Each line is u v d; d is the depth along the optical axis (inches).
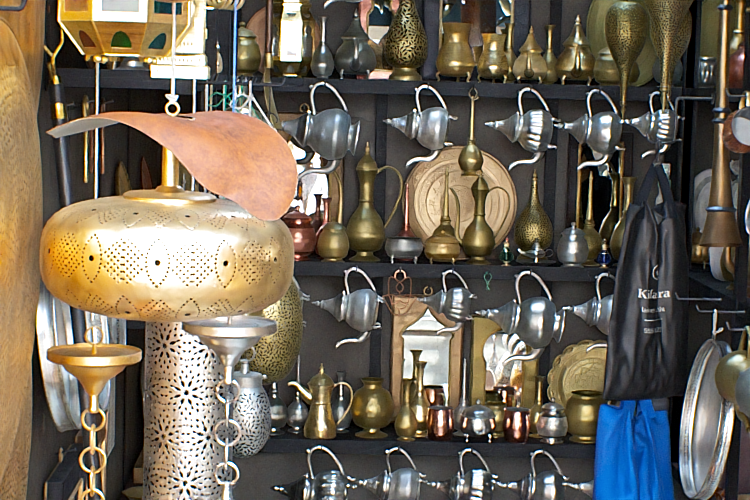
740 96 142.12
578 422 182.29
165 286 76.36
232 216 86.47
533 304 177.26
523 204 187.85
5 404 86.71
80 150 123.74
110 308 77.39
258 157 80.89
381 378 184.31
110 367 89.53
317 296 187.93
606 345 179.04
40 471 108.28
